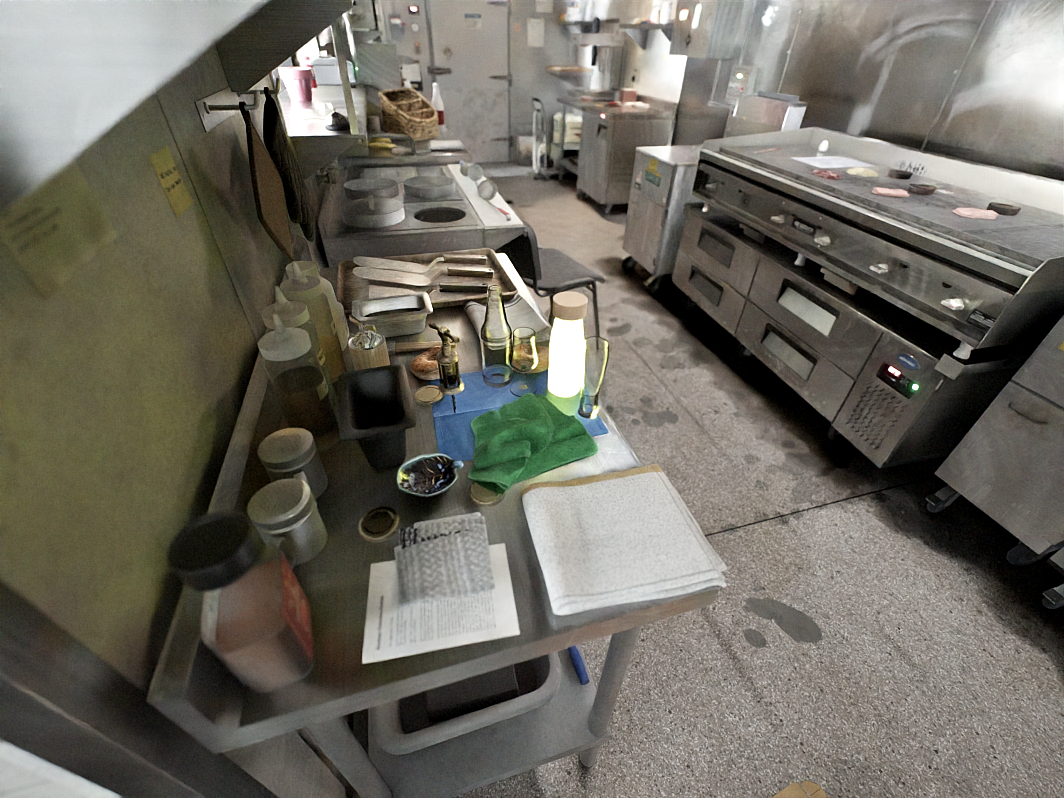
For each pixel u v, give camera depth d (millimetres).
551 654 1021
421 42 5701
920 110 2409
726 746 1227
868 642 1451
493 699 1015
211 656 466
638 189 3250
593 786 1154
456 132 6306
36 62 249
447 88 5979
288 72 2105
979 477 1651
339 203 2034
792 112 2825
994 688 1356
